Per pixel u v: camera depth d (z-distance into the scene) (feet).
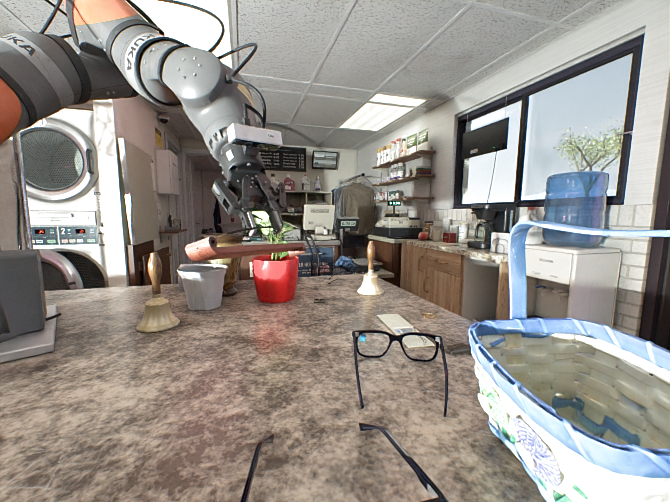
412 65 7.424
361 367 1.554
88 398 1.282
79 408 1.216
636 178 5.069
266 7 5.369
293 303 2.664
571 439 0.611
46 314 2.121
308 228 9.186
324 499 0.833
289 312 2.419
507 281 5.984
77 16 2.075
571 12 5.463
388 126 12.520
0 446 1.017
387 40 6.315
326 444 1.033
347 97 9.480
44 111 1.961
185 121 12.038
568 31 6.009
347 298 2.831
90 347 1.770
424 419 1.162
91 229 8.079
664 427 0.836
